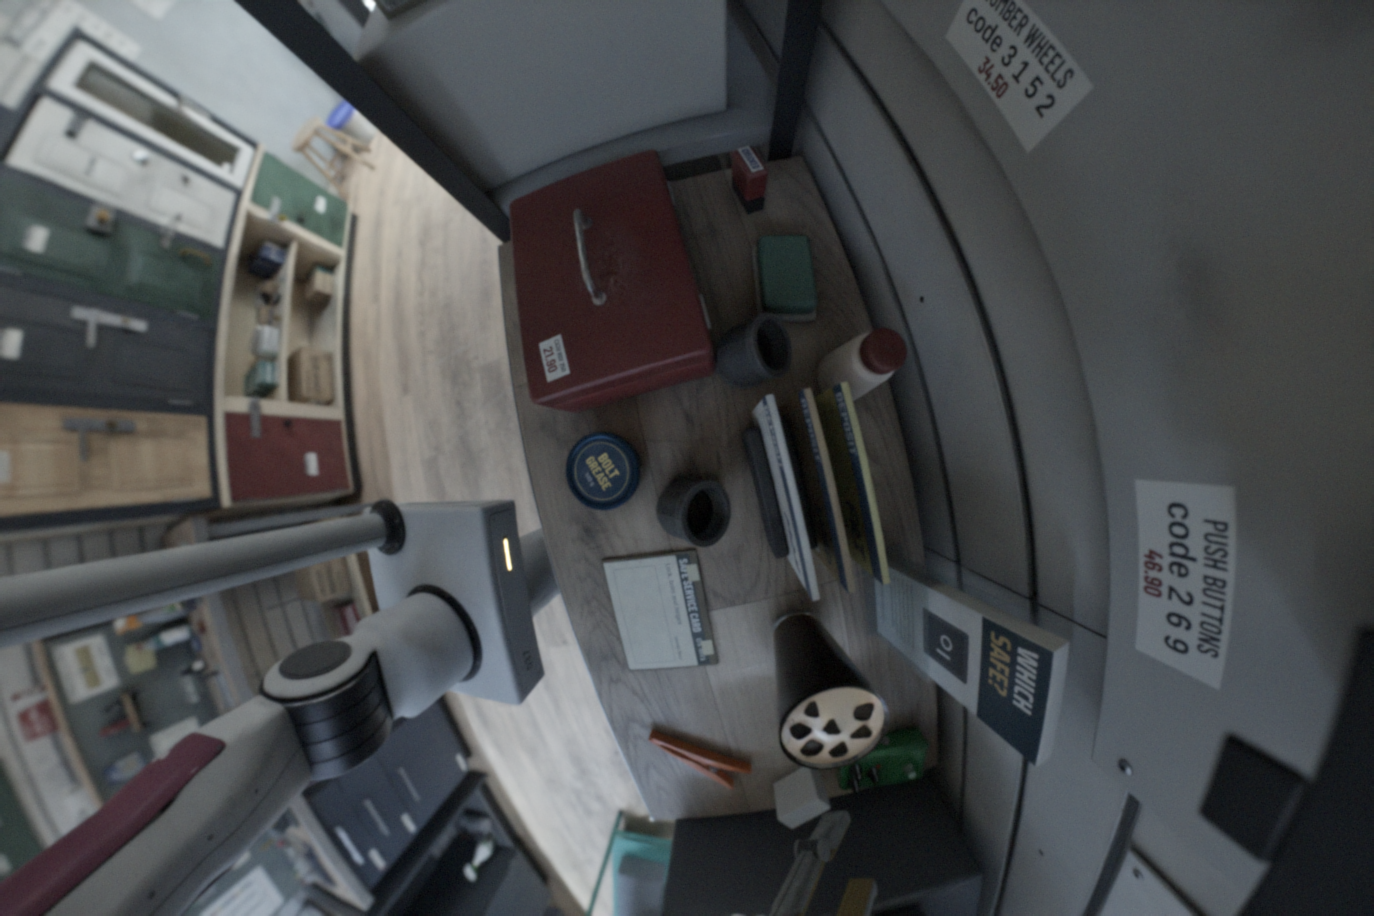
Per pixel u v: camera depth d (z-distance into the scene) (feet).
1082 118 0.232
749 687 1.118
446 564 1.216
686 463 1.154
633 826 4.003
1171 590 0.253
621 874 3.182
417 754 3.244
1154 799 0.203
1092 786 0.358
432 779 3.243
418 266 4.495
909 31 0.402
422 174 4.587
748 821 1.114
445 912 2.442
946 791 1.006
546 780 4.137
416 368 4.430
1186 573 0.233
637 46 0.711
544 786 4.139
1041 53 0.229
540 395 0.895
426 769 3.246
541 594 1.850
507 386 4.273
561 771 4.117
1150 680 0.266
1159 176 0.180
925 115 0.538
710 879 0.860
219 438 2.260
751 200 1.090
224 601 2.333
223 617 1.694
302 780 0.436
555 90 0.787
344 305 4.491
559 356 0.891
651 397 1.169
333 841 1.663
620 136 1.056
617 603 1.151
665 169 2.475
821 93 0.867
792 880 0.437
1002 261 0.521
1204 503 0.212
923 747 0.940
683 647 1.129
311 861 1.475
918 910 0.569
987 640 0.562
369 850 1.930
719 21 0.670
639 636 1.143
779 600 1.119
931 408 0.983
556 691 4.140
